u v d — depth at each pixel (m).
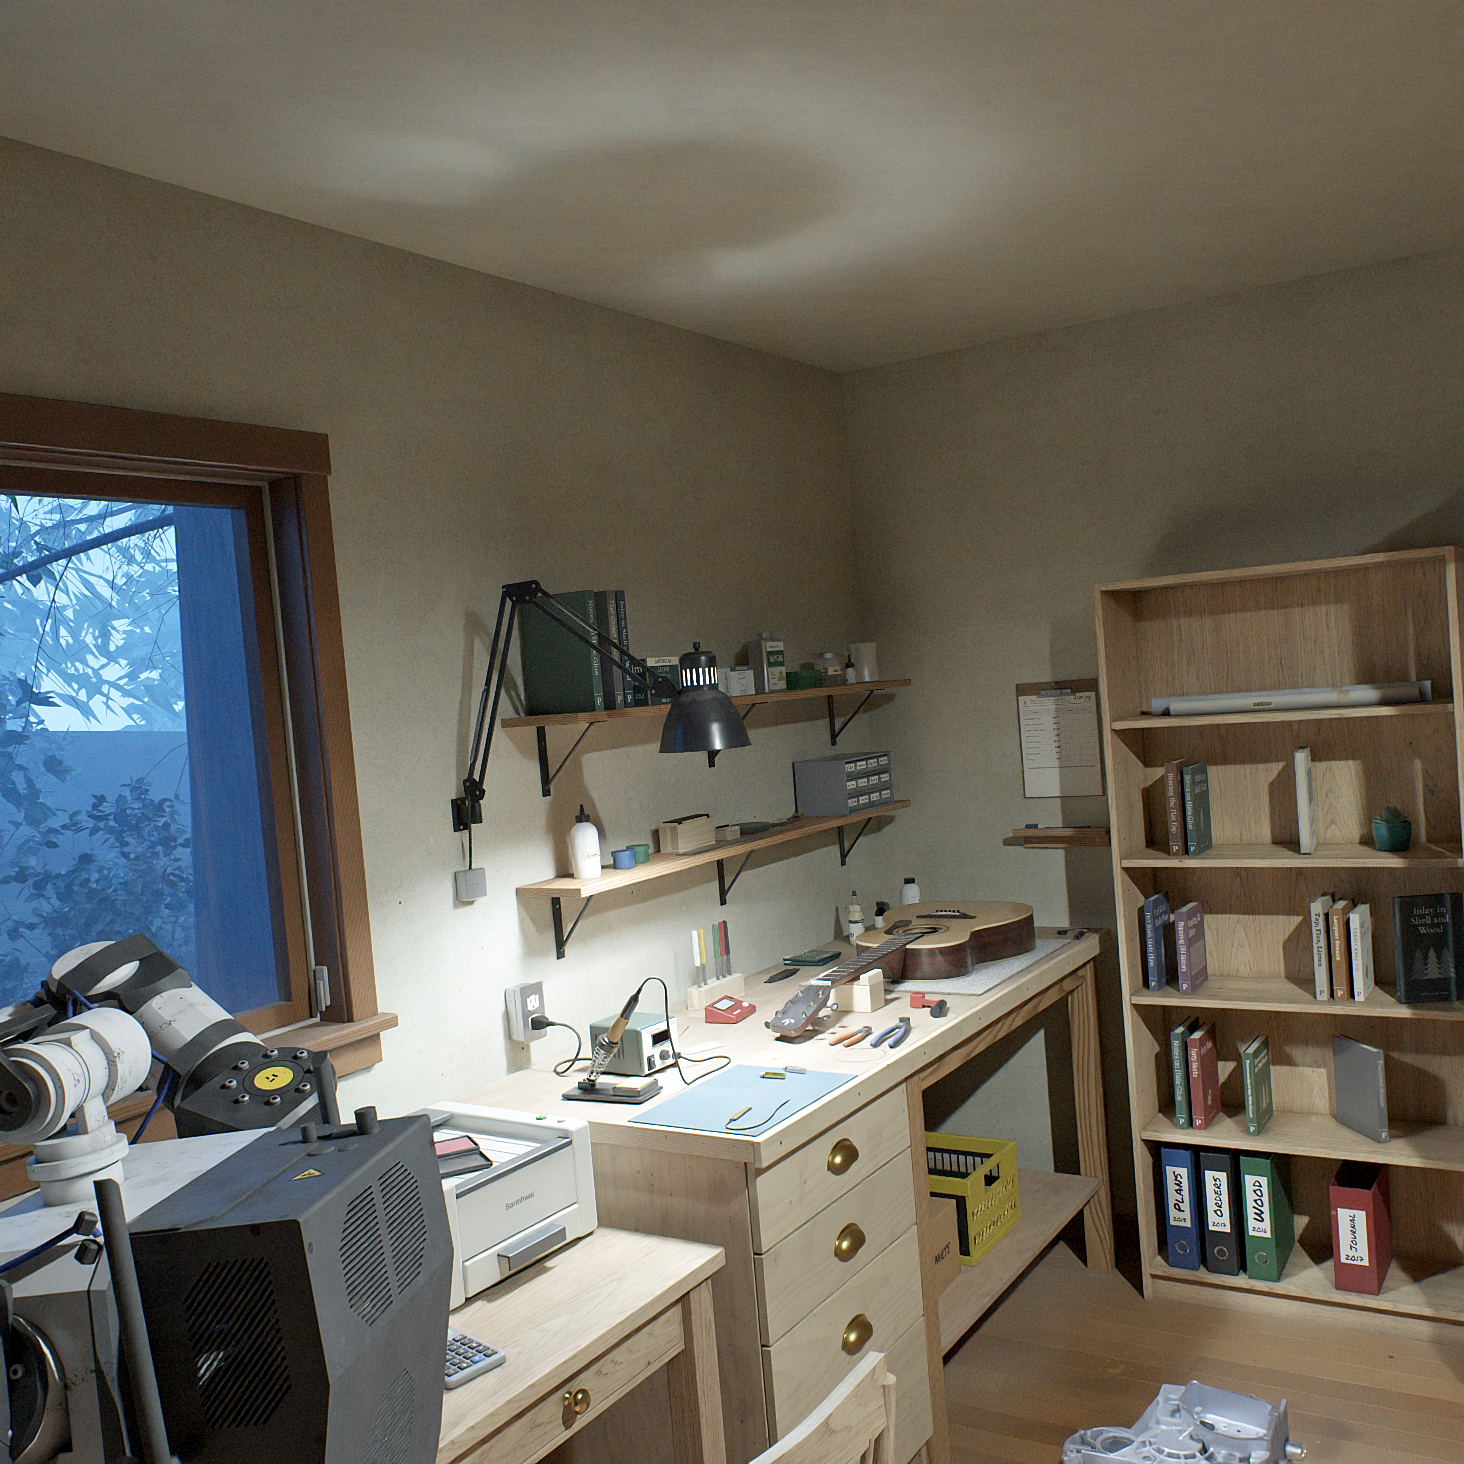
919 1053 2.825
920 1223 2.874
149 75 1.912
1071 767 3.933
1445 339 3.377
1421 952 3.305
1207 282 3.498
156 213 2.276
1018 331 3.859
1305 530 3.574
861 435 4.197
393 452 2.686
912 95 2.193
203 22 1.779
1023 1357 3.394
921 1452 2.878
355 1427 0.886
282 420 2.469
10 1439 0.807
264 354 2.443
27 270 2.089
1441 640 3.404
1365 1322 3.380
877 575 4.206
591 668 2.860
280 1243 0.842
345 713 2.537
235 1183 0.929
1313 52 2.157
